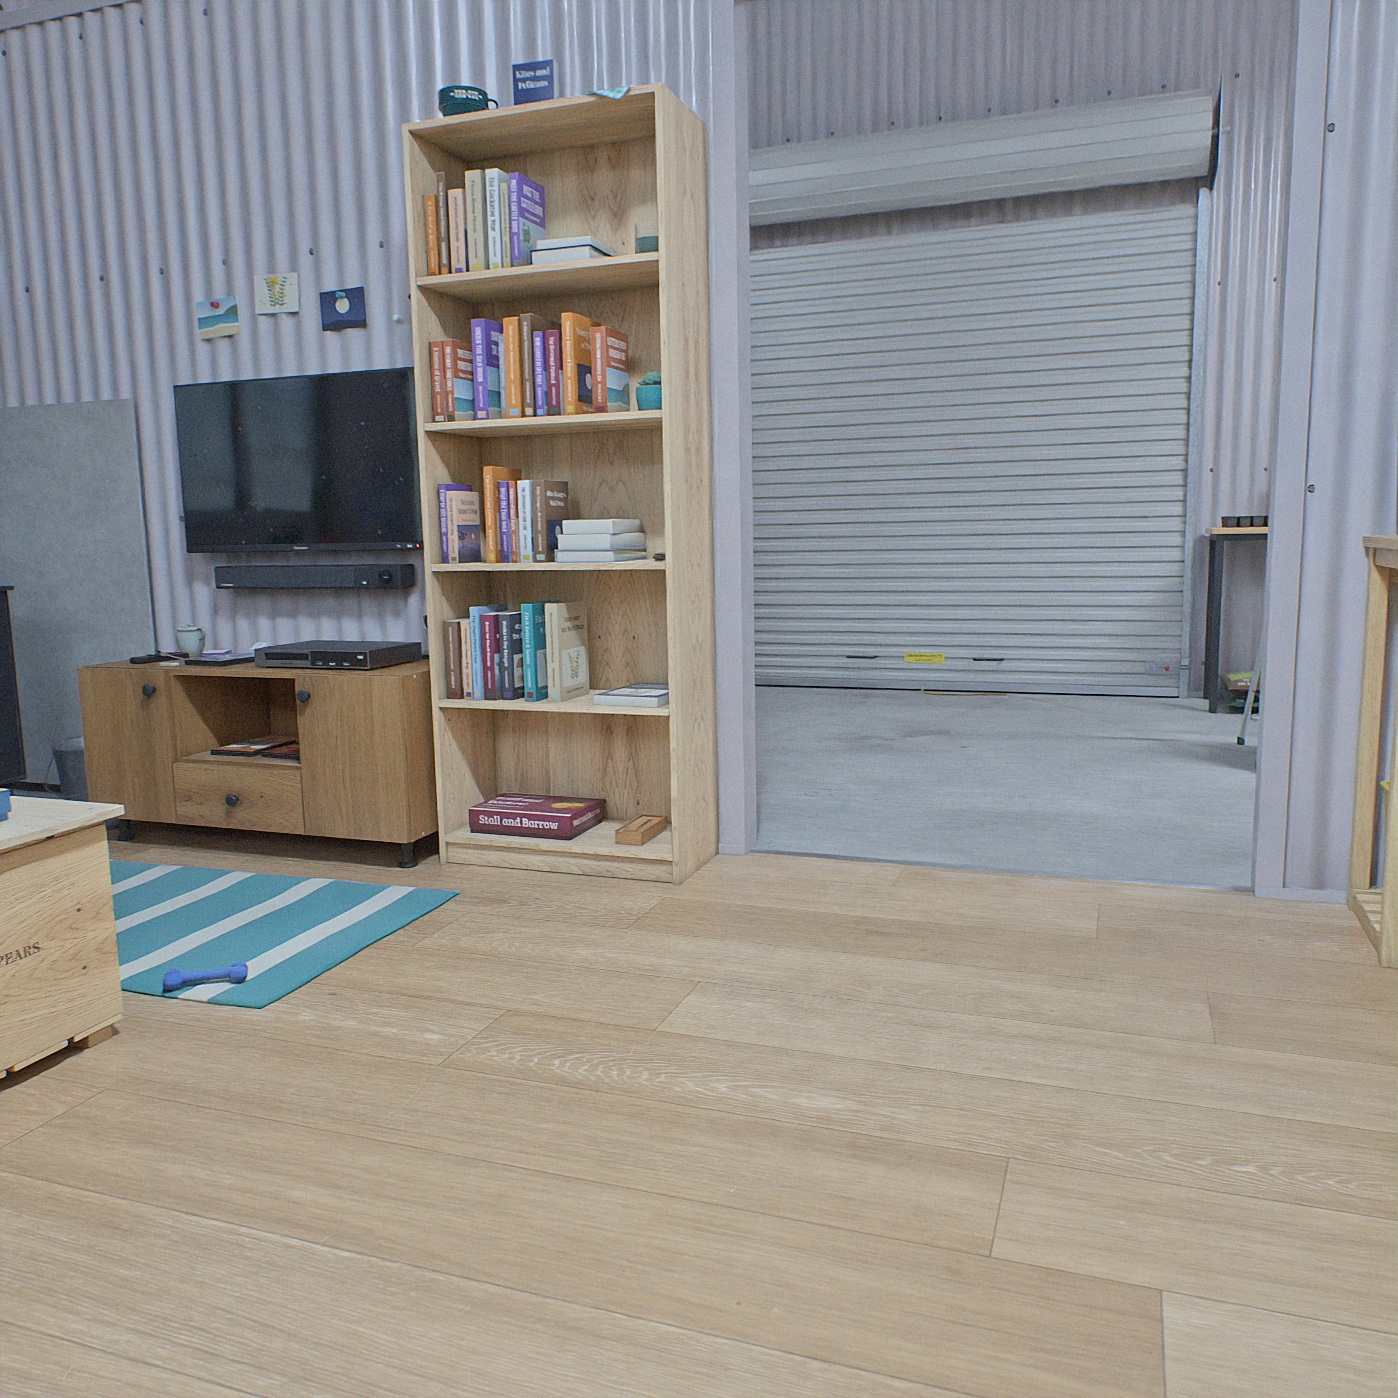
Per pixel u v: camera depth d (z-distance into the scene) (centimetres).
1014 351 560.9
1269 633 254.0
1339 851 256.4
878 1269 133.8
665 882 282.1
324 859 308.1
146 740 316.1
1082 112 507.5
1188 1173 152.2
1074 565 566.2
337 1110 173.4
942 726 491.6
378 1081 182.3
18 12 346.2
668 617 270.5
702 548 287.0
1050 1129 163.9
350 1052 192.7
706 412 286.7
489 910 263.8
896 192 541.7
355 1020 205.4
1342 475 246.0
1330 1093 172.5
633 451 296.9
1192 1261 134.1
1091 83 537.1
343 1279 133.9
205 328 339.1
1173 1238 138.5
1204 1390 114.2
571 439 302.3
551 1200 148.9
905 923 249.7
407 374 309.1
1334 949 229.8
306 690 295.4
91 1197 151.7
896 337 580.0
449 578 298.9
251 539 334.1
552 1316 126.9
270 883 285.1
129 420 349.7
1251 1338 121.4
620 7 284.2
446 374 285.0
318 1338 124.2
